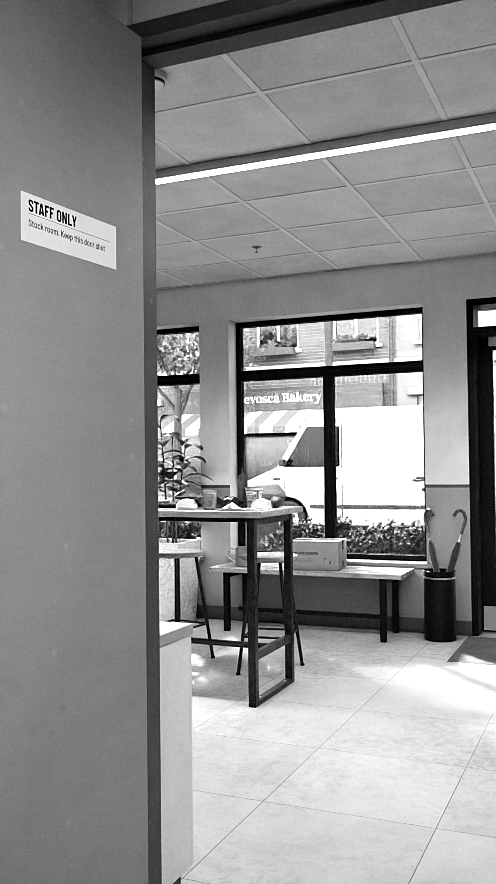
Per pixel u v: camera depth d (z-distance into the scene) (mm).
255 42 1777
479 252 5751
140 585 1726
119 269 1688
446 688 4432
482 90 3262
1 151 1418
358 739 3622
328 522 6354
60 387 1531
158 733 1876
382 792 3031
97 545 1611
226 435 6540
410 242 5473
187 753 2286
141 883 1707
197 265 6029
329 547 5822
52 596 1501
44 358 1497
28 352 1463
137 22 1788
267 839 2659
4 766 1394
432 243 5504
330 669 4876
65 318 1547
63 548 1529
